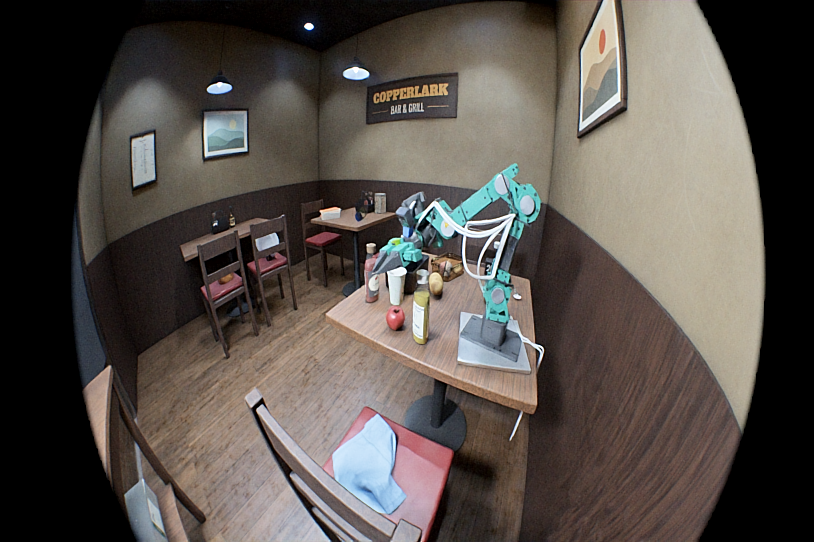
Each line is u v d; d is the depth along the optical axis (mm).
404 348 667
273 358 1548
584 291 767
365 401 1366
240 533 512
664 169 271
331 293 2546
